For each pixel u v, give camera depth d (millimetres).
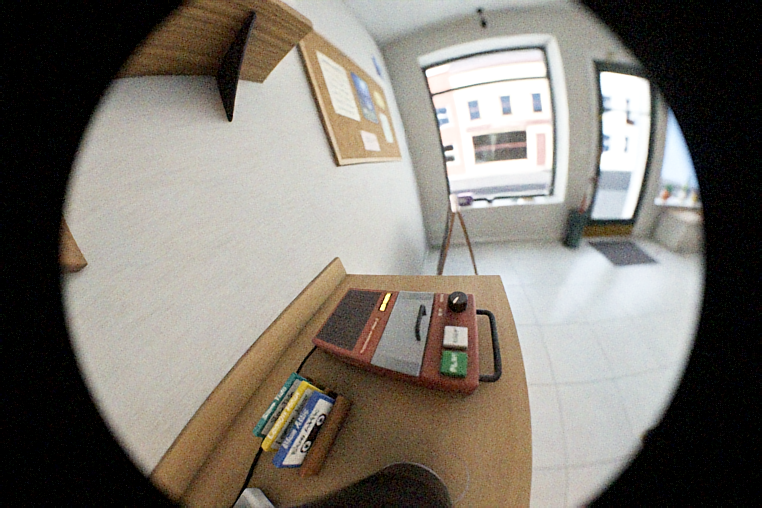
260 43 117
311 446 112
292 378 168
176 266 142
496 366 148
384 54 1037
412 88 1209
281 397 145
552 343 675
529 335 799
